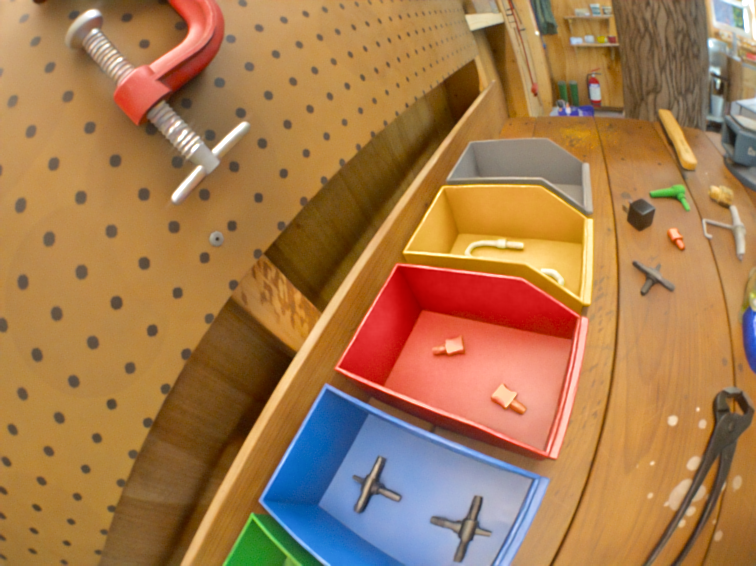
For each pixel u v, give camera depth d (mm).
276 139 156
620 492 126
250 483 168
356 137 212
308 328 218
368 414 255
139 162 93
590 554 107
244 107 132
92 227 81
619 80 1630
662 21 174
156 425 184
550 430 169
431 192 313
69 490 60
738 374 107
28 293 54
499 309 235
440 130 505
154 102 76
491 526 153
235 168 140
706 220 188
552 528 135
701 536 59
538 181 253
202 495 218
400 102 248
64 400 70
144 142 92
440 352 260
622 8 226
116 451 93
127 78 60
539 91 1852
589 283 200
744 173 160
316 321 223
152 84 71
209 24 79
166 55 73
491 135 473
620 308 210
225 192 138
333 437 219
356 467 226
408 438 226
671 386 147
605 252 250
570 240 272
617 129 369
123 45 58
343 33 170
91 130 66
